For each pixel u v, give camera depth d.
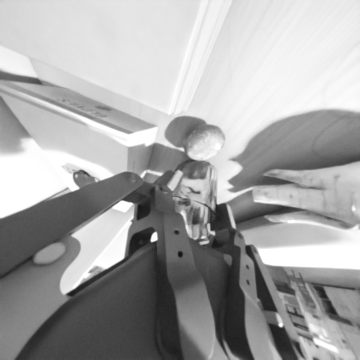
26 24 0.064
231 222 0.095
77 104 0.103
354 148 0.110
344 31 0.067
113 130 0.093
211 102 0.107
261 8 0.067
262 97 0.097
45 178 0.204
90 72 0.075
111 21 0.056
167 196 0.062
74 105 0.099
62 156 0.137
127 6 0.052
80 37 0.063
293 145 0.120
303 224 0.152
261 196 0.148
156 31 0.056
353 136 0.103
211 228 0.104
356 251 0.126
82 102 0.110
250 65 0.085
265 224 0.200
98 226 0.220
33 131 0.115
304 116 0.100
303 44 0.073
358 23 0.064
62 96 0.105
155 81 0.071
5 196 0.168
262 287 0.067
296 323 4.360
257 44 0.077
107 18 0.056
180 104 0.093
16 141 0.144
